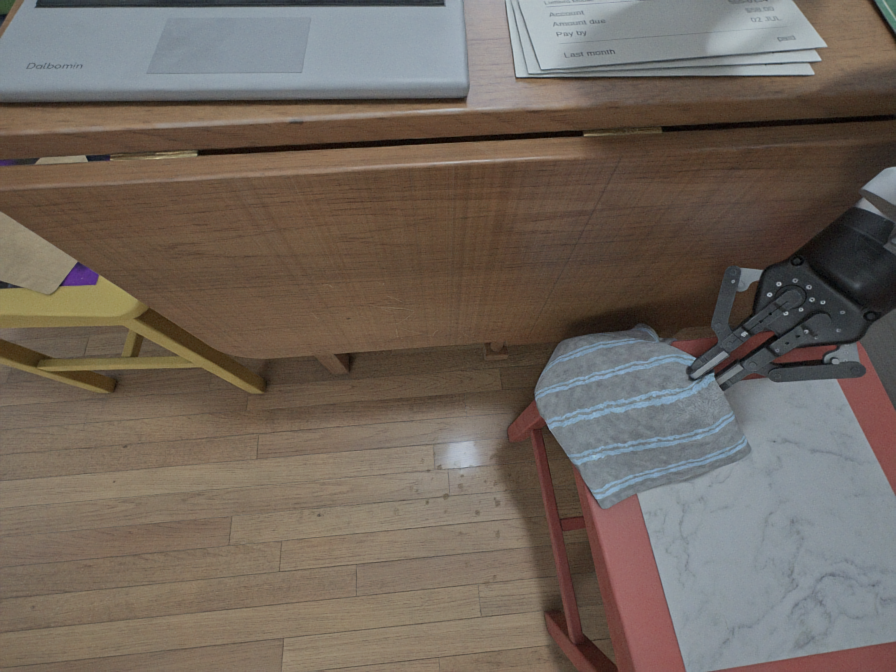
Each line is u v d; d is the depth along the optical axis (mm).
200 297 414
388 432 918
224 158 275
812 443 472
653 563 423
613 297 499
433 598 794
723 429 366
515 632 775
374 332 537
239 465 886
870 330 757
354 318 491
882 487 454
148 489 864
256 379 907
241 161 275
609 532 434
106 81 249
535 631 776
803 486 453
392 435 916
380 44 266
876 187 245
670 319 585
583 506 503
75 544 822
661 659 391
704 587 414
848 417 485
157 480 872
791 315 324
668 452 393
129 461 886
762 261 445
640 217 351
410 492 869
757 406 488
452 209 320
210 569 808
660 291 494
